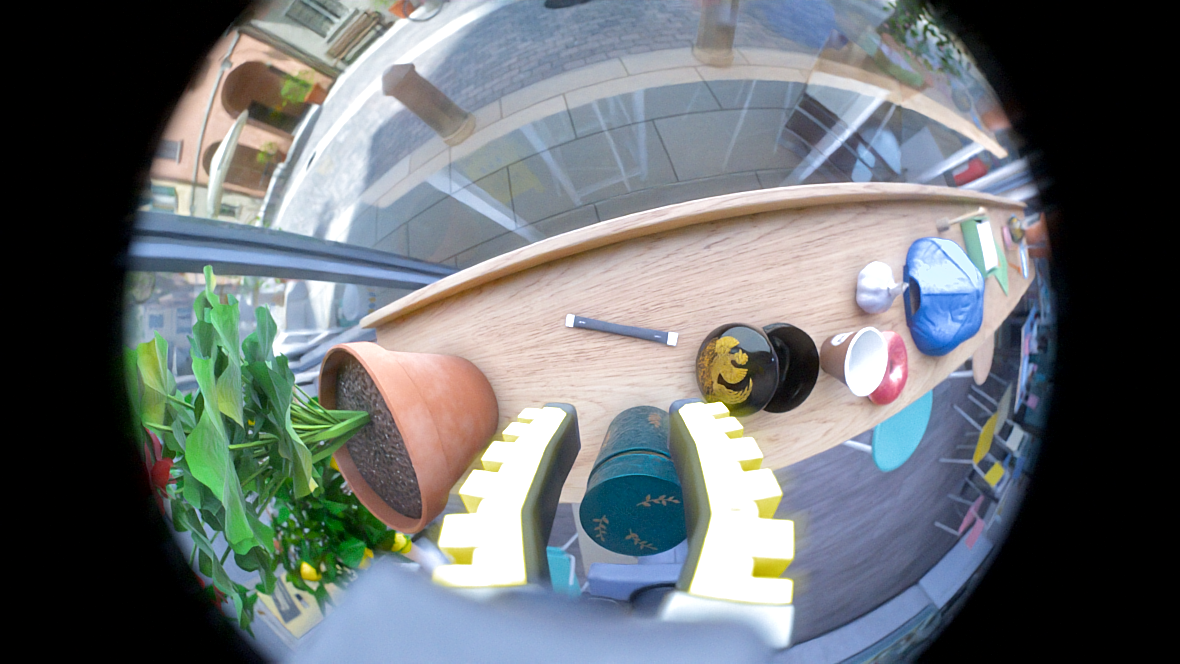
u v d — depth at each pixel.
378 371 0.146
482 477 0.057
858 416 0.196
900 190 0.142
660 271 0.248
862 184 0.161
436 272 0.556
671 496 0.133
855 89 0.492
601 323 0.256
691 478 0.057
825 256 0.206
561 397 0.274
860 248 0.192
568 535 1.364
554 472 0.071
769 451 0.226
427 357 0.230
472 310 0.296
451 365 0.248
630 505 0.138
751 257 0.227
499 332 0.288
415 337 0.320
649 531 0.136
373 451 0.176
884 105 0.441
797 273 0.216
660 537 0.135
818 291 0.210
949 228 0.113
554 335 0.274
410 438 0.138
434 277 0.547
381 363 0.154
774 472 1.087
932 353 0.144
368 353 0.154
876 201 0.178
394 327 0.332
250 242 0.136
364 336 1.037
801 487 1.040
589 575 0.281
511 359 0.286
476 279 0.264
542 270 0.275
